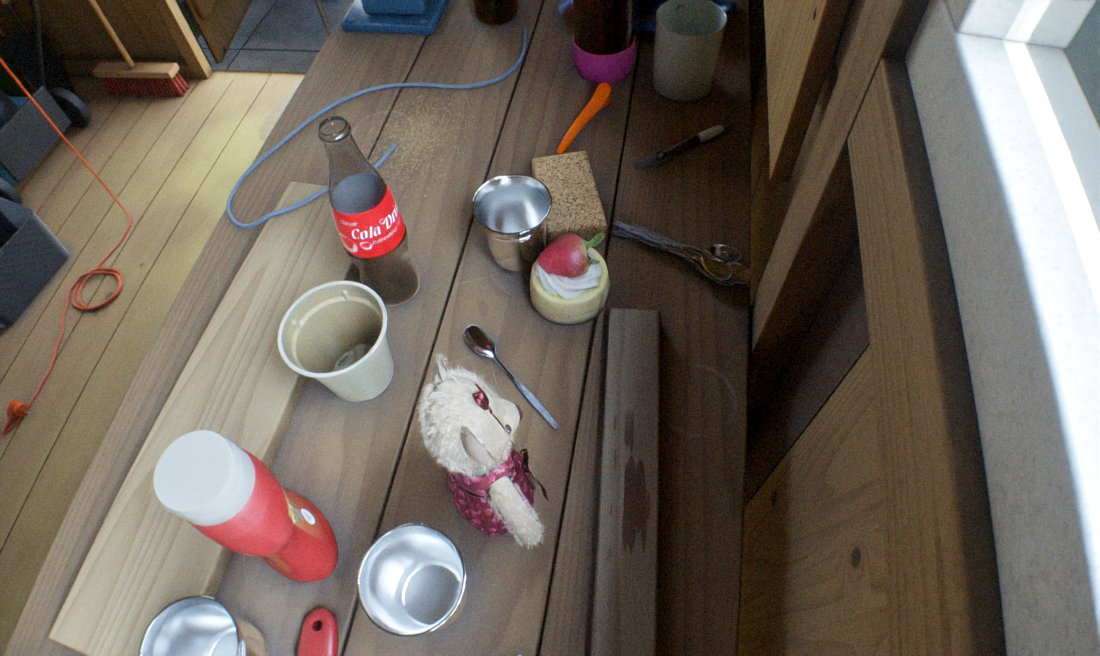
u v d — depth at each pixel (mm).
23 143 1936
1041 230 201
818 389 501
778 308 529
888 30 310
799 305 521
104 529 505
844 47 392
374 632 478
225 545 387
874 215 310
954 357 227
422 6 864
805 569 470
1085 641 141
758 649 562
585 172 682
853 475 401
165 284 1780
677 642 465
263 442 542
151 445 544
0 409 1585
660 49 735
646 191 703
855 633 353
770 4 603
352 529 521
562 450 551
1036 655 158
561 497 529
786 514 547
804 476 510
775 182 791
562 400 576
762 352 593
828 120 414
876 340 289
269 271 641
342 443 563
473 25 886
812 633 426
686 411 564
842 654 366
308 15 2475
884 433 265
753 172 970
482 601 488
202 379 578
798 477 527
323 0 881
